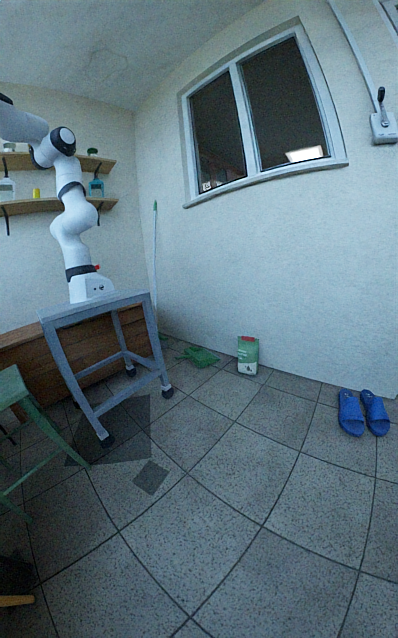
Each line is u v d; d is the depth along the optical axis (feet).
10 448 1.427
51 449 1.647
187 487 1.404
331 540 0.646
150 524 1.002
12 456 1.320
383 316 1.809
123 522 0.982
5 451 1.345
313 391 2.555
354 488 1.009
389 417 1.612
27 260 2.720
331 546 0.598
